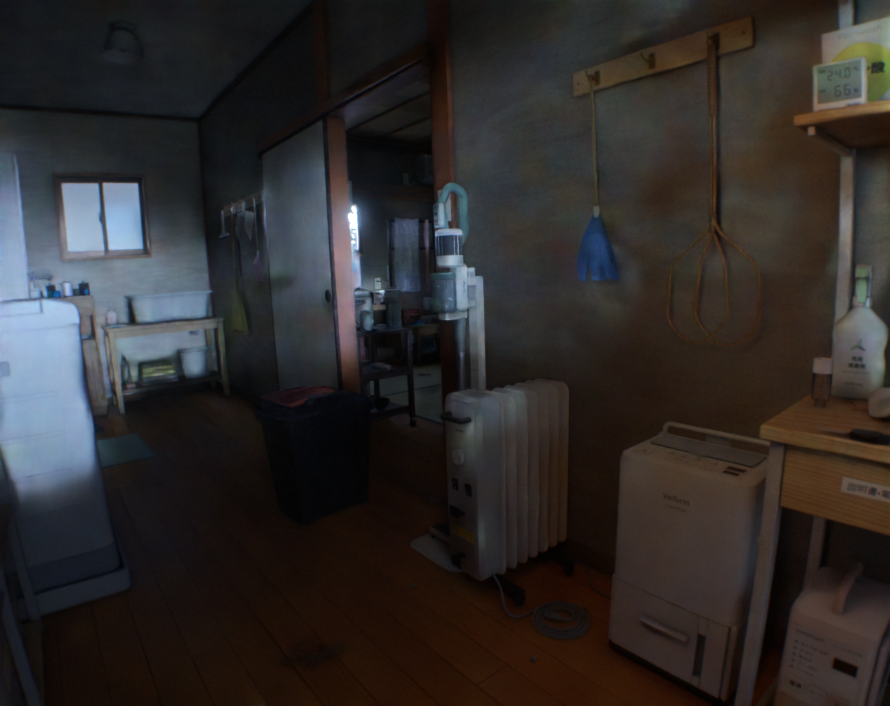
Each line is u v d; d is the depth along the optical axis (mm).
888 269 955
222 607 1511
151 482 2508
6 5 2222
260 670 1249
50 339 1427
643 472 1135
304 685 1199
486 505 1401
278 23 2787
